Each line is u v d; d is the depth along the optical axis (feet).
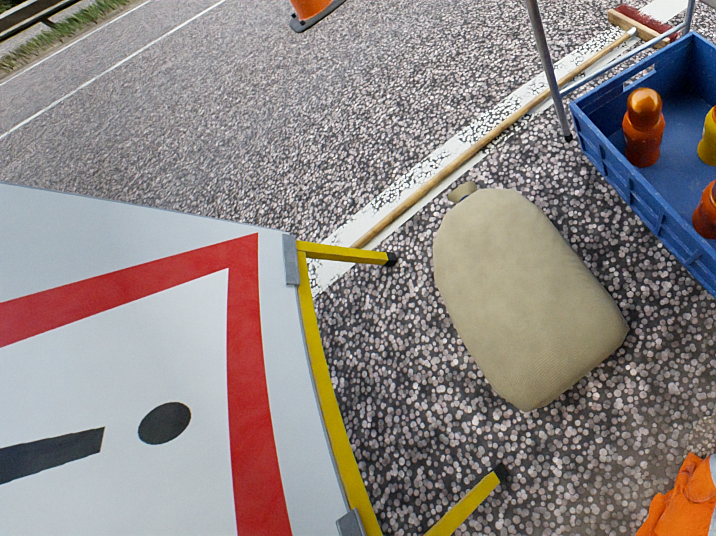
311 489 0.511
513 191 2.169
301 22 4.324
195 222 0.781
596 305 1.625
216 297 0.695
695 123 2.797
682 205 2.301
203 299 0.647
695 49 2.664
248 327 0.736
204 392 0.473
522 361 1.359
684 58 2.746
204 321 0.605
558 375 1.384
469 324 1.478
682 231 1.587
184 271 0.639
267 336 0.780
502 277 1.649
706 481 1.040
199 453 0.363
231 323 0.687
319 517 0.464
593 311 1.594
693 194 2.357
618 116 2.607
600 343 1.528
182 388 0.430
